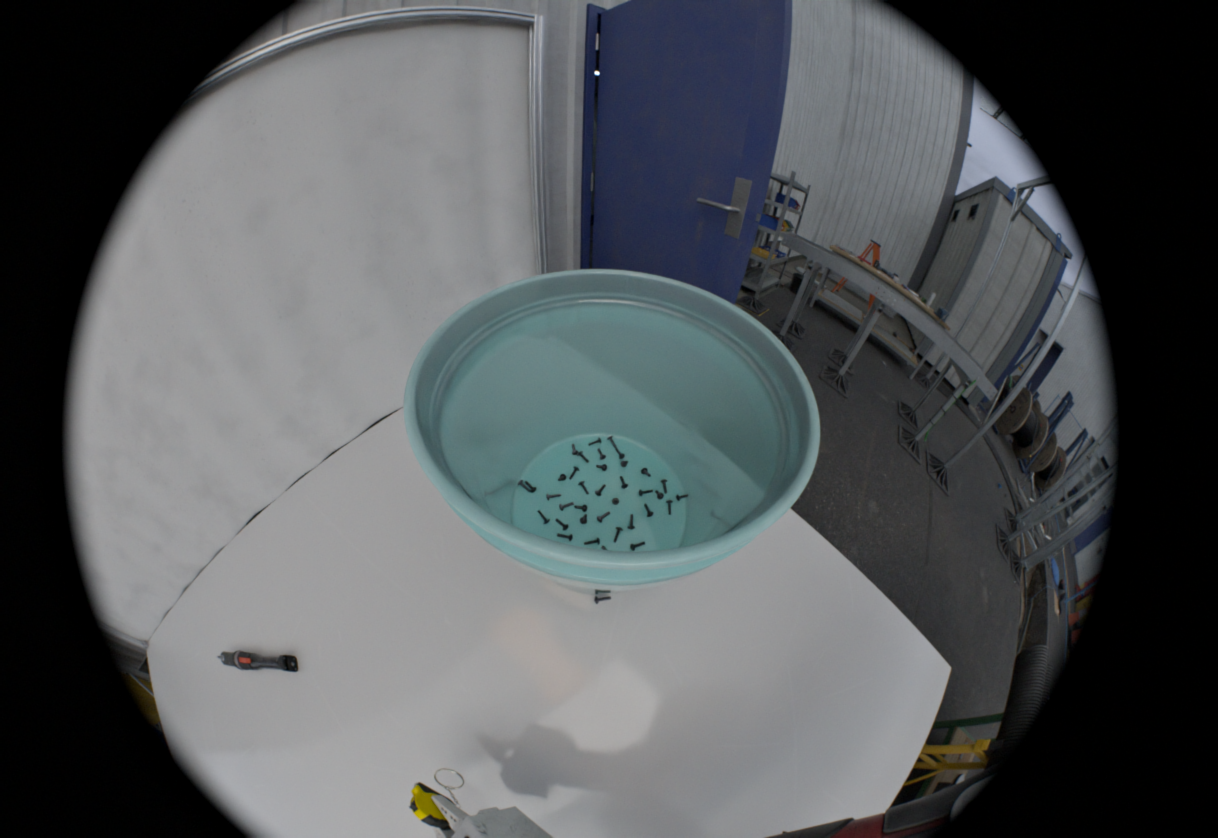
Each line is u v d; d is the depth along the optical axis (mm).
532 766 195
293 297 260
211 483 236
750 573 357
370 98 134
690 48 326
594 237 1338
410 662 263
